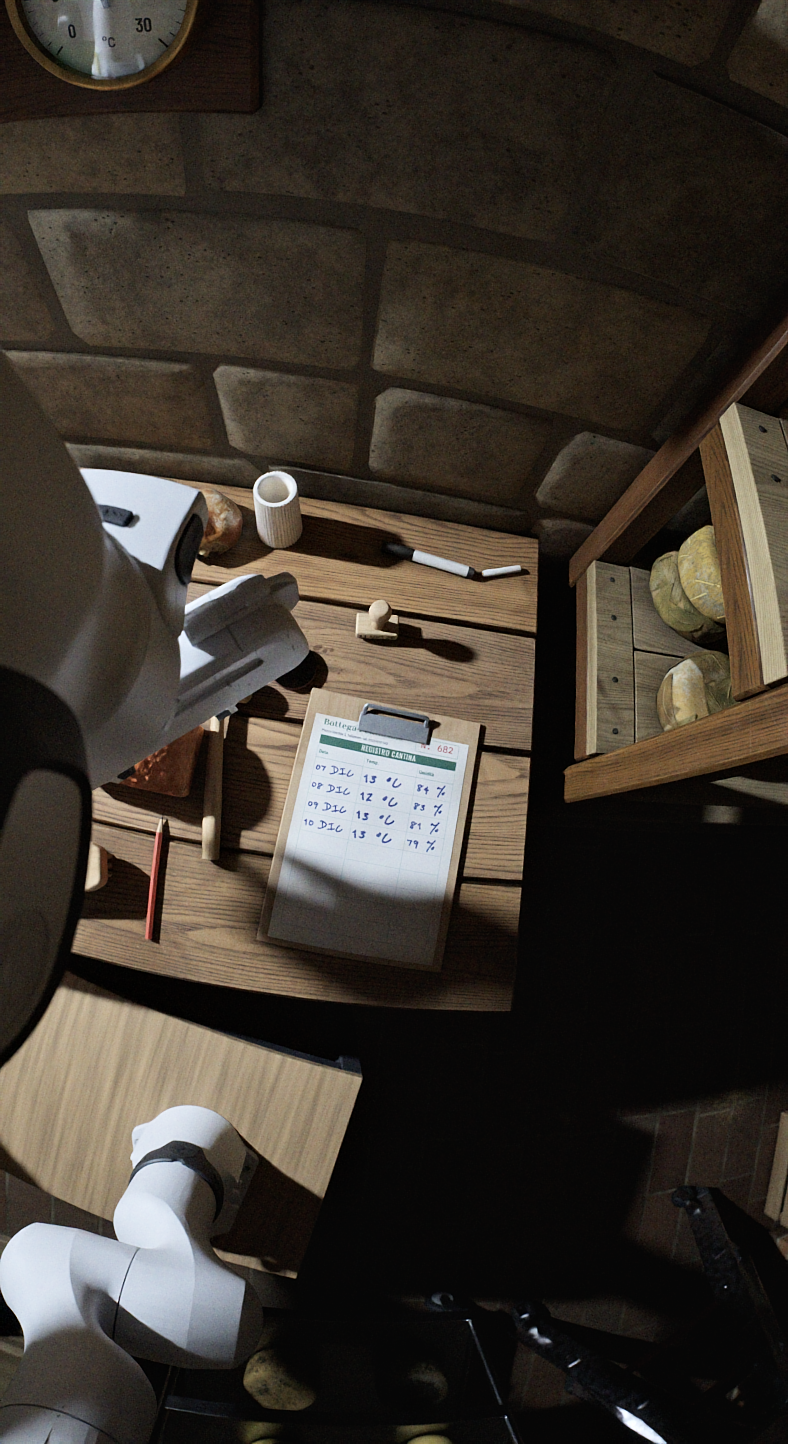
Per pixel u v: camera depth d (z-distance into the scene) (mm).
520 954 1406
